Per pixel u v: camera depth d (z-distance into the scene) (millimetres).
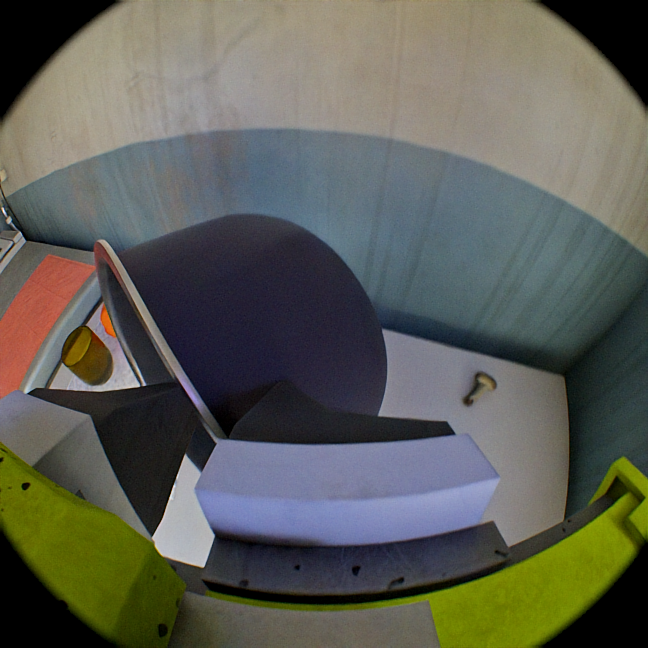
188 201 440
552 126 183
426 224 361
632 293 271
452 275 413
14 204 592
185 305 91
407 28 160
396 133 274
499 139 231
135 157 374
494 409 370
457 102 217
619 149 143
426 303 477
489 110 209
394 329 557
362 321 137
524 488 290
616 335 319
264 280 113
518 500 281
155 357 225
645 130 88
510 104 191
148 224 514
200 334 89
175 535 253
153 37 177
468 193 303
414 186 323
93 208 511
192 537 255
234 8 156
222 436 73
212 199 426
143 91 261
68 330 429
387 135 280
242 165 362
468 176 285
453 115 232
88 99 255
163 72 236
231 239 122
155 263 98
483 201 303
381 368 149
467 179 289
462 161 273
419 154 286
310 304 119
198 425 236
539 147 213
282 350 105
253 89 261
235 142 332
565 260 308
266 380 97
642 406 209
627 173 157
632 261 237
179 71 237
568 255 299
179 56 215
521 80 159
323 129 294
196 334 88
